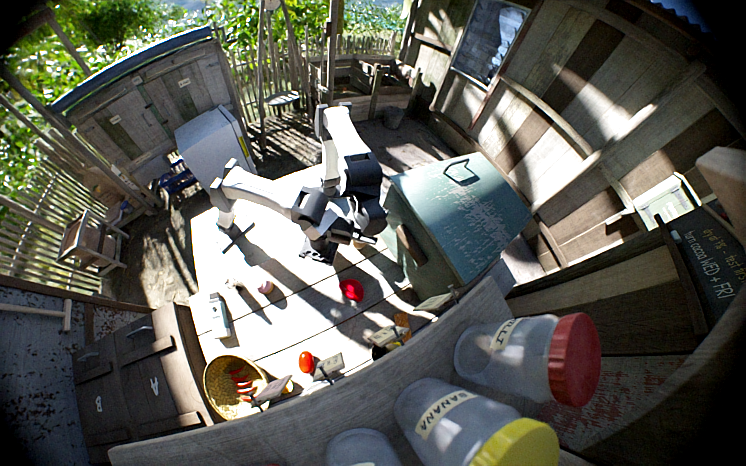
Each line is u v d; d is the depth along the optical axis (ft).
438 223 1.442
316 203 1.248
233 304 1.756
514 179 5.759
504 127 5.130
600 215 3.079
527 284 2.091
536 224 5.516
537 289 1.893
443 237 1.392
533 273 5.615
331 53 3.751
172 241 4.453
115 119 1.892
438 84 6.527
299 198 1.319
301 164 6.337
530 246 6.057
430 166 1.731
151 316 1.381
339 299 1.963
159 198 4.714
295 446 0.446
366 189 1.252
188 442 0.336
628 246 0.741
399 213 1.733
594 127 2.399
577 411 0.363
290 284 1.960
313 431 0.491
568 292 1.265
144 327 1.209
